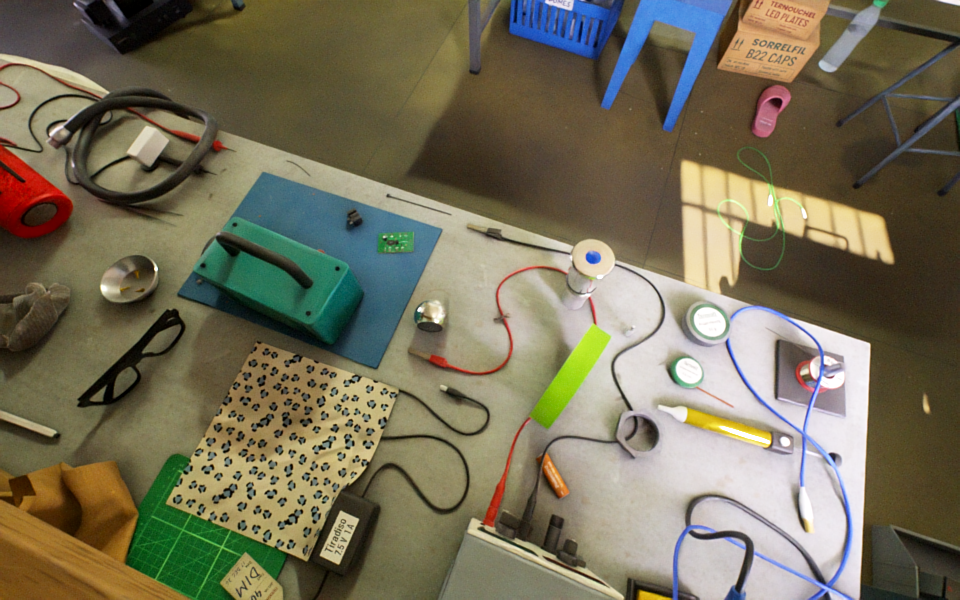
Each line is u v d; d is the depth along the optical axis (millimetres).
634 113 1738
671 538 483
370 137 1695
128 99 715
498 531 410
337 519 465
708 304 573
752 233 1517
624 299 597
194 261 623
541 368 559
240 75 1831
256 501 495
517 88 1795
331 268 523
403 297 596
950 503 1180
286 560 476
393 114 1741
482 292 602
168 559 474
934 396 1293
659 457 516
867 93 1775
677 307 592
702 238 1510
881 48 1878
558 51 1880
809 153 1655
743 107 1748
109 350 571
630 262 1474
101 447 524
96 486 463
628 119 1726
